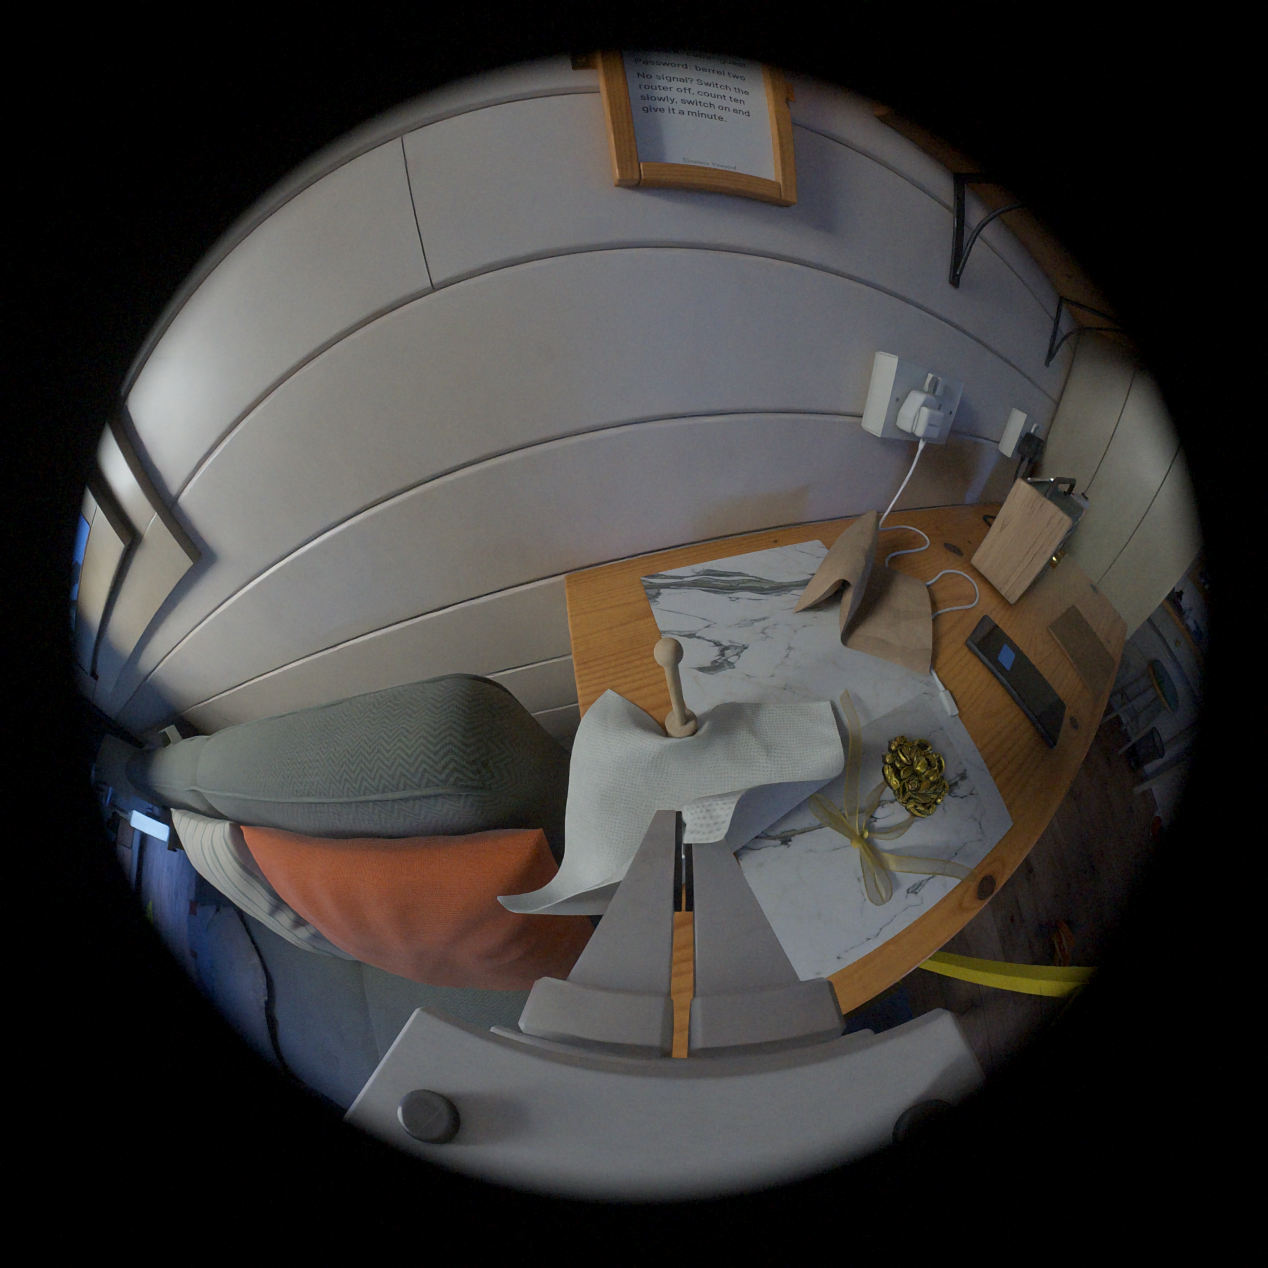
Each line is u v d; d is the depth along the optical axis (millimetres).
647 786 184
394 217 55
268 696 321
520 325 149
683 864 126
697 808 85
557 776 285
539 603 351
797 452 274
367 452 175
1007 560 220
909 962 81
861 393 226
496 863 189
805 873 137
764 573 298
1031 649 191
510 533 276
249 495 139
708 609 275
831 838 147
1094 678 134
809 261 128
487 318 138
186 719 260
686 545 344
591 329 163
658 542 329
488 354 158
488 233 91
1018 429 229
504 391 182
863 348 188
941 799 136
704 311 164
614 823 171
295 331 79
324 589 243
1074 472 220
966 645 213
